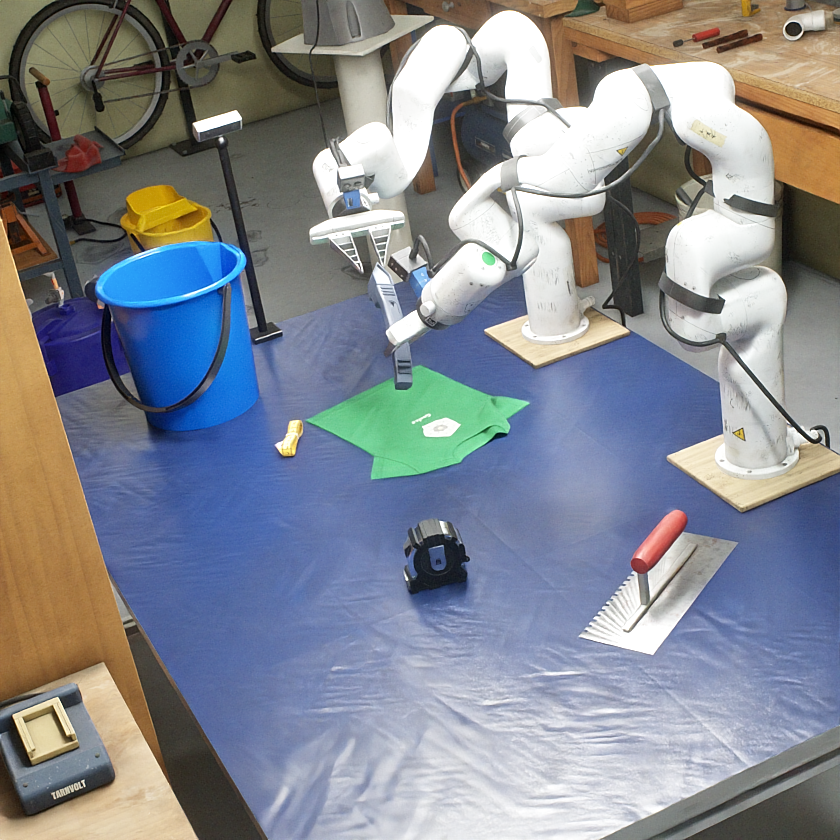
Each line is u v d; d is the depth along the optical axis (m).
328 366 3.018
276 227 5.883
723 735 1.928
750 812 2.851
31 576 2.081
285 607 2.324
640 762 1.910
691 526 2.340
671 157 5.364
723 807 1.899
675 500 2.409
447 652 2.164
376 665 2.164
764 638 2.081
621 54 4.199
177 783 3.177
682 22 4.189
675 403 2.675
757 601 2.154
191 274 2.972
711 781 1.861
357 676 2.149
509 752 1.964
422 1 5.302
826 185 3.598
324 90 7.214
